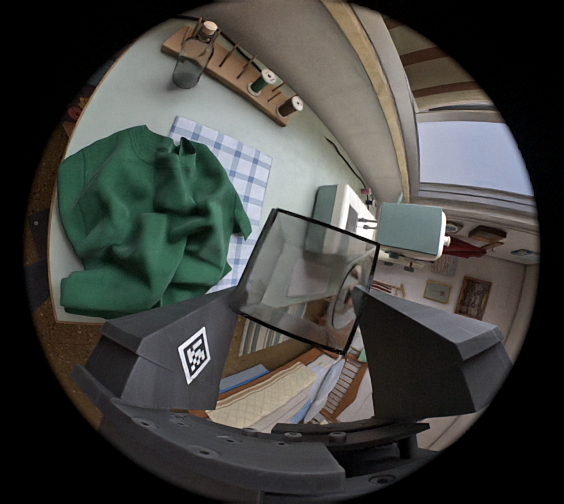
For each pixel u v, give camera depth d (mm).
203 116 167
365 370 1620
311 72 212
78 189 85
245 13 88
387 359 54
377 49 130
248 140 226
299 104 210
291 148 293
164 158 137
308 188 354
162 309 56
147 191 143
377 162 479
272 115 233
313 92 268
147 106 112
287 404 1095
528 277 454
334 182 432
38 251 242
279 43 151
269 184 276
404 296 1489
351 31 93
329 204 337
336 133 402
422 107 112
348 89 232
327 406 1840
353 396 1619
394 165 455
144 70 86
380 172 536
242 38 140
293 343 1898
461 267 1095
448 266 1192
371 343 73
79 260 100
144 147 128
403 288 1514
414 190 616
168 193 150
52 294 73
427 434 765
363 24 90
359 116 304
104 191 99
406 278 1551
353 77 197
